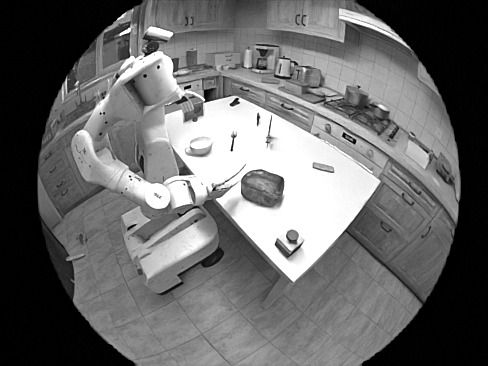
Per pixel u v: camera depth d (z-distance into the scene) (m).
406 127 1.128
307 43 1.464
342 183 0.892
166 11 1.112
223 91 1.953
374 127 1.056
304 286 1.205
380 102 1.236
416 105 0.947
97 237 1.309
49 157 0.939
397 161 0.876
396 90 1.049
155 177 0.734
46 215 1.045
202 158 0.966
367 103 1.346
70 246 1.150
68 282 0.800
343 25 0.853
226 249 1.400
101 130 0.390
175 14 1.208
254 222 0.712
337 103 1.290
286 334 0.949
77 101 1.267
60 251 0.888
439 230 0.701
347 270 1.280
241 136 1.134
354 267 1.293
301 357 0.805
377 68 1.084
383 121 1.194
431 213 0.757
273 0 1.087
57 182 1.137
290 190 0.839
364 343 0.786
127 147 1.640
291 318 1.034
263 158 0.990
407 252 0.988
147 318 0.932
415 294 0.961
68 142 1.090
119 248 1.285
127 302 0.979
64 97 1.114
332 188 0.862
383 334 0.788
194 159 0.958
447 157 0.824
